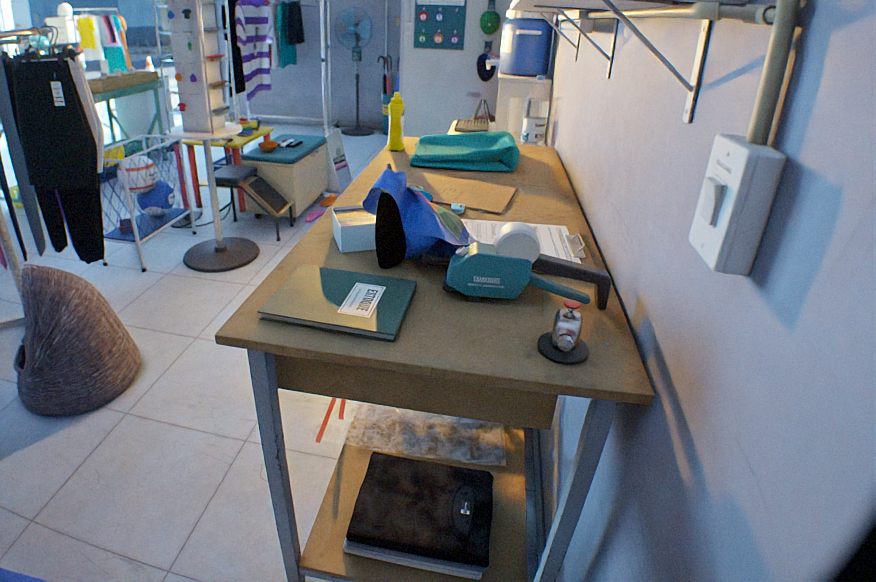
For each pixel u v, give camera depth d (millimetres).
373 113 5637
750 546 342
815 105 335
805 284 333
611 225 916
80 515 1195
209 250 2626
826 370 296
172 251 2670
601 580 686
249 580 1086
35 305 1450
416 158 1470
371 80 5487
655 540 527
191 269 2490
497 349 667
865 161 277
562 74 1776
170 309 2146
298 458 1439
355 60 5158
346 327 679
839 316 291
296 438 1510
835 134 310
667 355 584
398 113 1584
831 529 254
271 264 2567
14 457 1340
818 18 330
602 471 782
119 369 1629
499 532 1033
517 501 1108
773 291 375
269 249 2729
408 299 747
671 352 573
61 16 8114
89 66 12823
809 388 312
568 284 838
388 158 1551
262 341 668
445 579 933
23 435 1424
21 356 1599
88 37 6973
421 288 811
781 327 358
